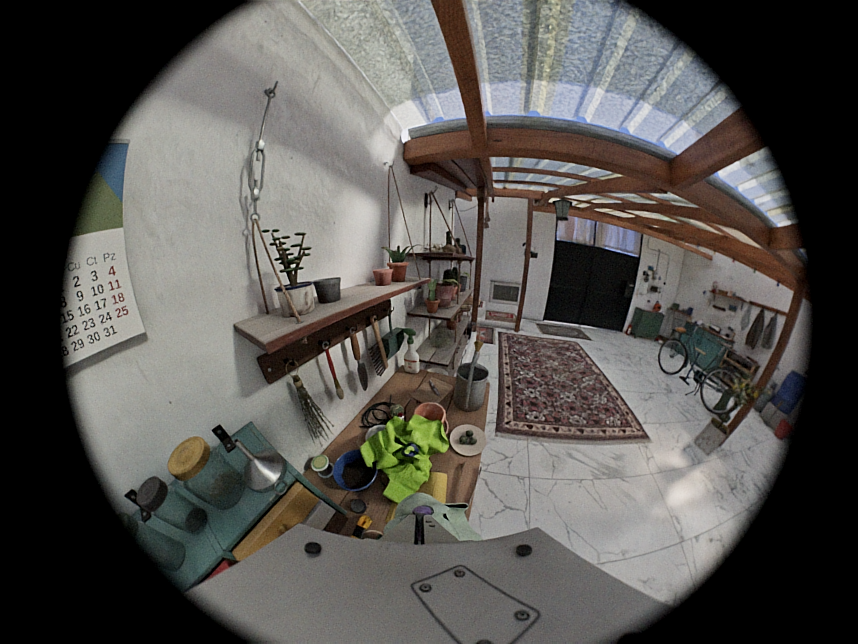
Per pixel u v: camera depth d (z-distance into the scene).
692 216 0.458
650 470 0.589
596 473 0.778
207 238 0.144
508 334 3.325
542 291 3.915
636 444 0.856
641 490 0.498
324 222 0.386
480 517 0.685
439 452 0.452
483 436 0.533
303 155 0.257
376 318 0.618
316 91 0.184
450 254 0.773
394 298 0.823
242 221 0.196
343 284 0.505
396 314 0.861
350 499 0.312
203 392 0.154
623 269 2.995
